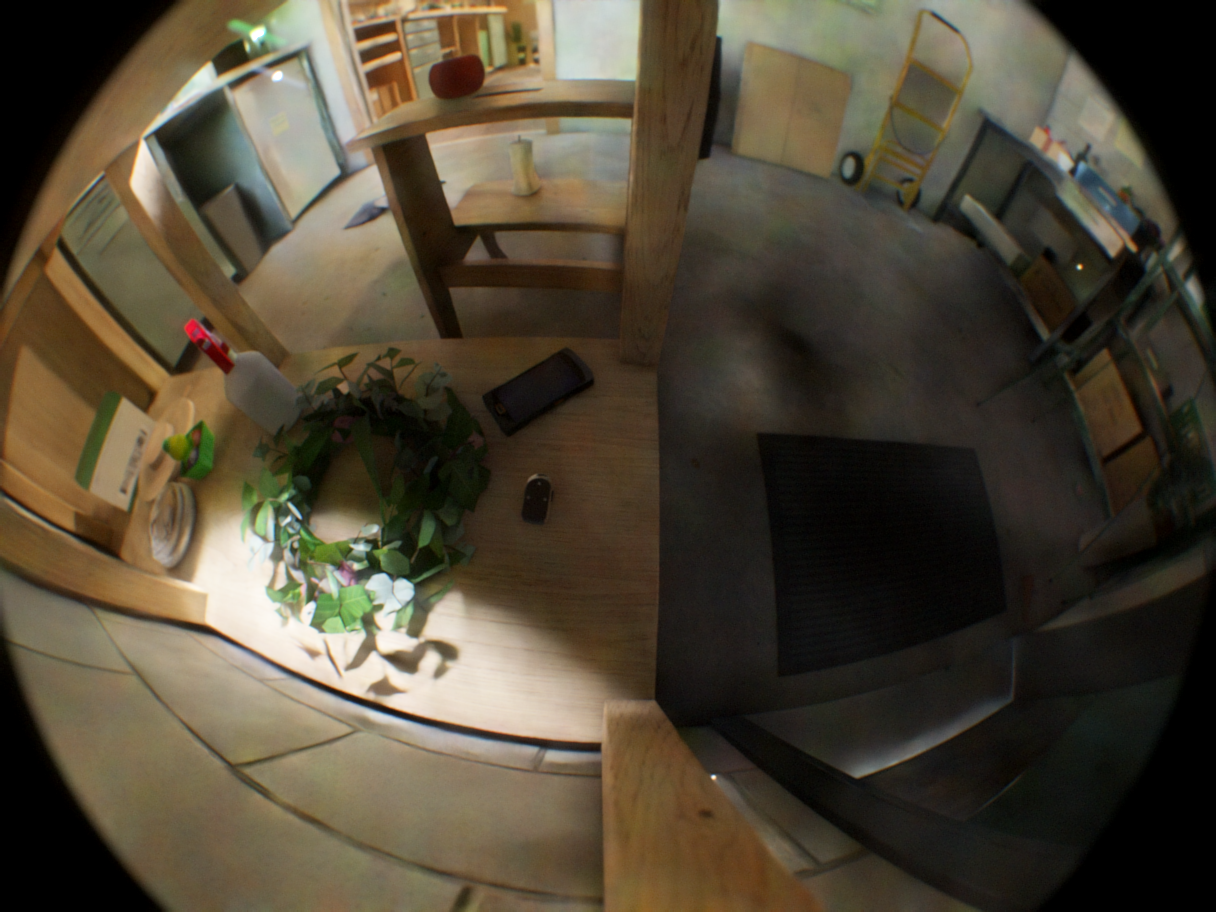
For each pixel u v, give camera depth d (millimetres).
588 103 262
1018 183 740
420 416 451
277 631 370
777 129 1115
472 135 1419
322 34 554
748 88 980
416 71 1398
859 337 798
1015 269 881
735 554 580
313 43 578
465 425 422
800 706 471
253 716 201
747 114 1086
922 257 1051
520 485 470
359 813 141
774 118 1074
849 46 662
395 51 1173
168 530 358
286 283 925
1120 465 402
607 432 502
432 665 375
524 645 390
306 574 351
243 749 140
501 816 192
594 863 143
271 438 499
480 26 1943
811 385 724
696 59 170
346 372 552
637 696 367
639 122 231
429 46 1364
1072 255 577
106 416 315
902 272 968
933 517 594
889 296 891
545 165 1165
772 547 581
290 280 930
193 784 64
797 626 523
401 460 414
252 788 104
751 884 59
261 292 925
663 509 612
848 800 162
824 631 517
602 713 359
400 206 394
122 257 307
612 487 470
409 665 372
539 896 105
